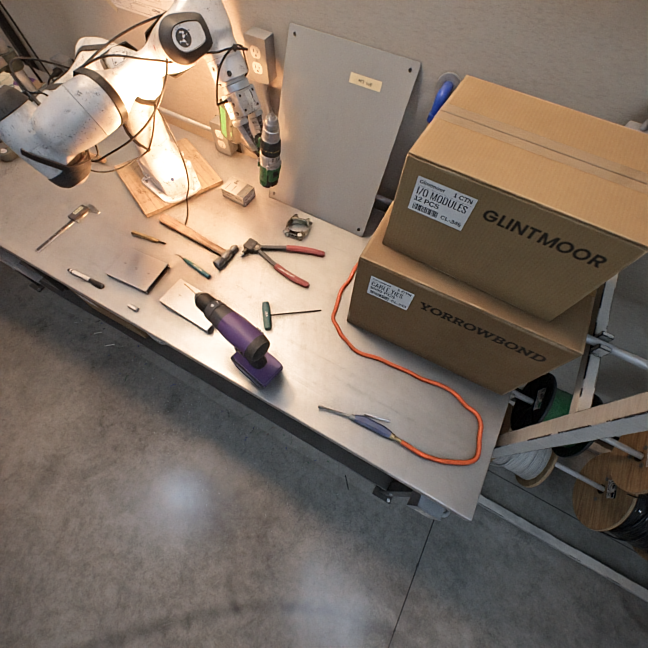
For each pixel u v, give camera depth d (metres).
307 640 1.360
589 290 0.545
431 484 0.794
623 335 1.140
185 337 0.947
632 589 1.419
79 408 1.744
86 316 1.976
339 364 0.919
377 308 0.836
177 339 0.944
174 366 1.851
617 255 0.478
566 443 0.689
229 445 1.677
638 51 0.617
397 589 1.437
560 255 0.524
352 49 0.845
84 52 0.856
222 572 1.452
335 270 1.055
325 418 0.856
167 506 1.557
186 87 1.228
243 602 1.409
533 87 0.734
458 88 0.601
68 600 1.403
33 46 1.476
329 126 0.969
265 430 1.711
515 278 0.605
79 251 1.071
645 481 0.922
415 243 0.668
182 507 1.556
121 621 1.376
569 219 0.475
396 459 0.816
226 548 1.490
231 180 1.162
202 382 1.814
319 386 0.892
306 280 1.037
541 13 0.640
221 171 1.240
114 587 1.424
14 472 1.609
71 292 1.814
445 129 0.550
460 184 0.520
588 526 1.254
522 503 1.587
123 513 1.542
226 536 1.510
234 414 1.743
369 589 1.435
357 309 0.889
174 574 1.447
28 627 1.364
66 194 1.178
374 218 1.152
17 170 1.227
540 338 0.639
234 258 1.068
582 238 0.486
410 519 1.551
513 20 0.666
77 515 1.536
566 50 0.663
